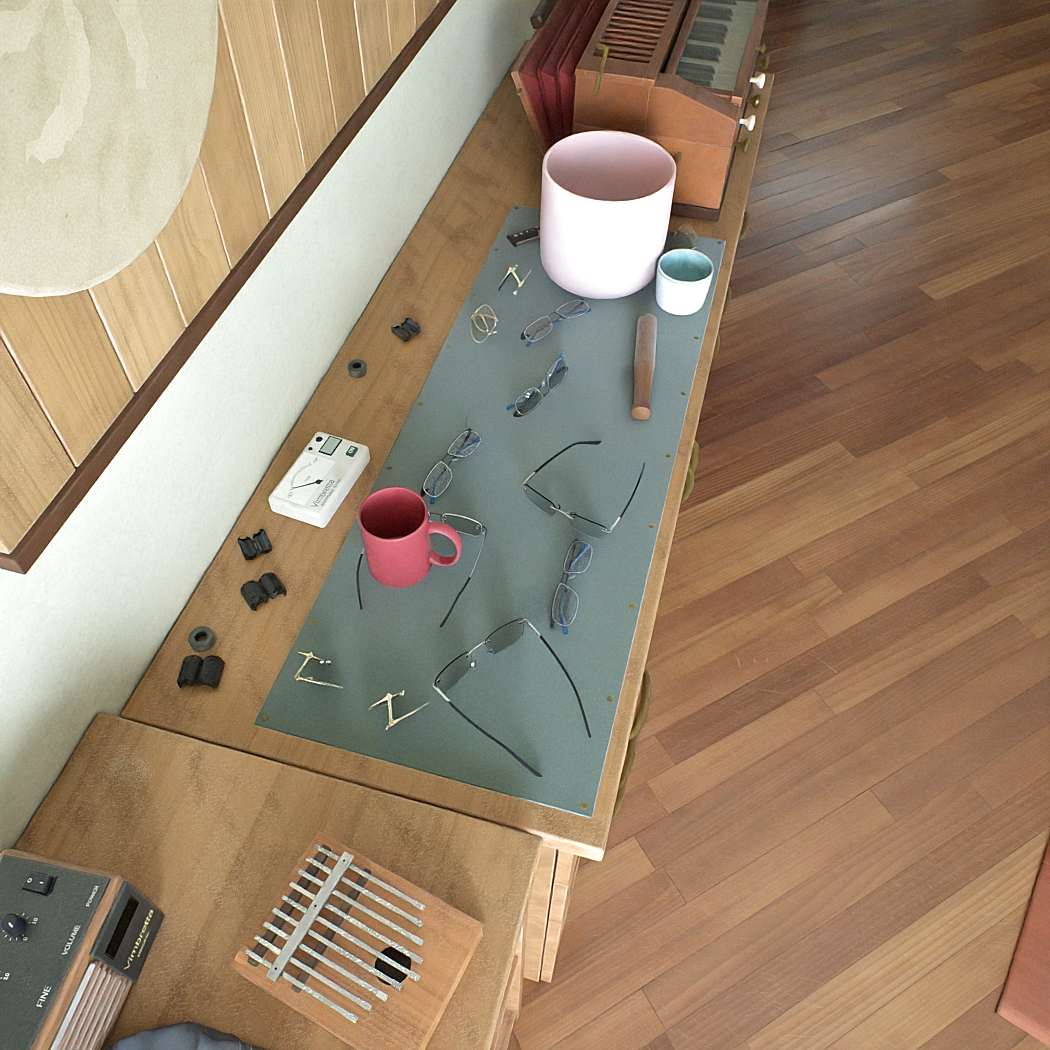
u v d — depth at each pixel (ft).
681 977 5.143
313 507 3.738
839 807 5.762
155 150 2.319
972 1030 5.000
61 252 2.070
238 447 3.703
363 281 4.606
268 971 2.482
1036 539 7.111
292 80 3.360
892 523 7.193
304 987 2.471
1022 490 7.422
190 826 2.882
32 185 1.946
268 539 3.690
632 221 4.271
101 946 2.335
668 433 4.141
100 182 2.146
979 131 10.928
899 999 5.090
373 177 4.438
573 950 5.222
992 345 8.527
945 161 10.506
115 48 2.098
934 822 5.711
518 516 3.831
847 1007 5.061
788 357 8.391
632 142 4.576
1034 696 6.265
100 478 2.863
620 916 5.340
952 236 9.596
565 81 4.863
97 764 3.006
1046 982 5.142
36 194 1.961
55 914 2.330
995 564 6.956
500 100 6.020
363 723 3.238
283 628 3.489
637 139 4.551
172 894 2.754
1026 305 8.900
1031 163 10.498
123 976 2.498
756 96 5.436
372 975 2.521
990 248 9.472
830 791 5.827
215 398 3.439
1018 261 9.339
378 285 4.820
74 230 2.096
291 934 2.584
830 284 9.070
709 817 5.711
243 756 3.029
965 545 7.066
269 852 2.835
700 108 4.689
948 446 7.717
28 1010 2.195
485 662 3.396
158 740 3.060
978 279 9.147
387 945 2.569
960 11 12.964
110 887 2.382
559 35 5.069
